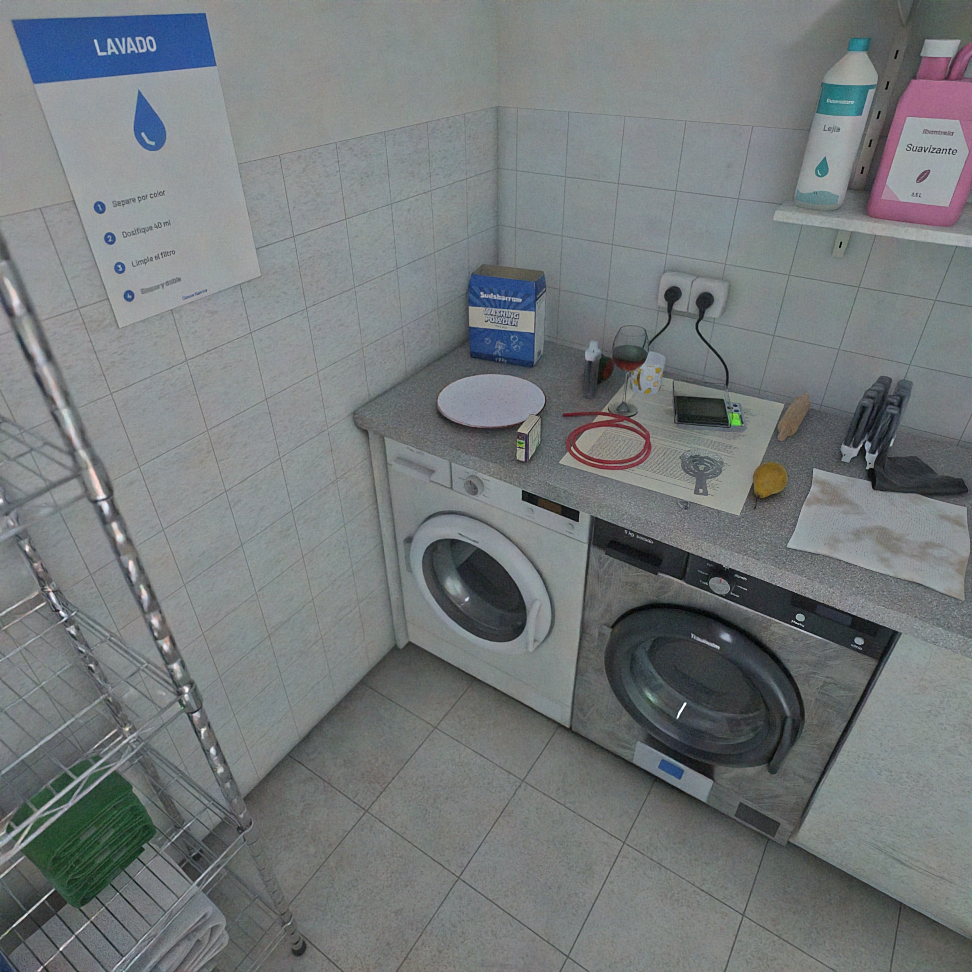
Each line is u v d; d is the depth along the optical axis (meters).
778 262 1.570
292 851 1.698
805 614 1.291
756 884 1.622
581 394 1.718
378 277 1.596
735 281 1.646
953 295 1.411
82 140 0.979
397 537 1.953
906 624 1.111
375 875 1.649
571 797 1.802
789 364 1.673
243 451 1.423
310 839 1.721
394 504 1.880
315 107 1.297
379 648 2.153
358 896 1.611
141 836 1.149
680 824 1.741
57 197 0.979
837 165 1.222
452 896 1.609
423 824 1.749
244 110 1.177
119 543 0.795
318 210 1.383
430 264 1.742
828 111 1.186
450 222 1.755
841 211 1.267
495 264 1.996
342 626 1.940
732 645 1.386
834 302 1.545
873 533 1.262
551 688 1.897
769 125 1.444
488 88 1.708
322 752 1.918
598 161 1.688
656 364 1.727
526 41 1.641
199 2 1.056
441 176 1.667
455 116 1.639
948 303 1.423
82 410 1.110
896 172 1.171
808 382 1.669
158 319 1.169
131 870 1.326
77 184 0.992
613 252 1.785
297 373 1.479
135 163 1.051
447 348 1.929
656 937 1.534
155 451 1.248
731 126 1.485
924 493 1.351
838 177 1.234
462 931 1.548
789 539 1.257
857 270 1.487
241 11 1.116
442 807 1.785
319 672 1.918
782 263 1.566
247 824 1.186
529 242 1.911
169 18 1.024
